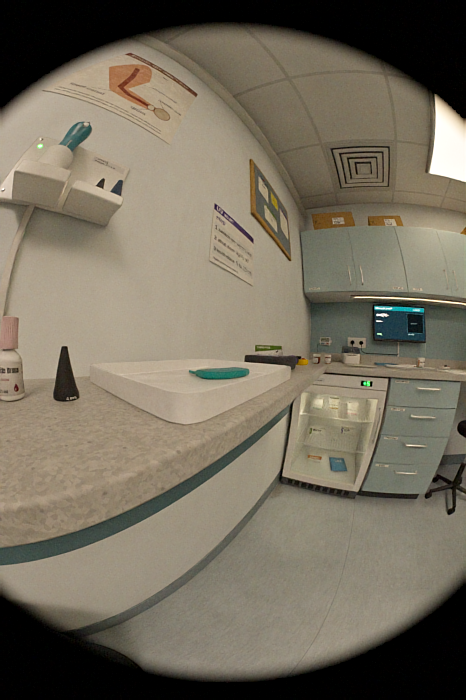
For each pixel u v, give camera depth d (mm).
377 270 994
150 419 116
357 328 1358
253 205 609
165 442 88
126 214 251
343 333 1430
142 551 268
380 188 884
